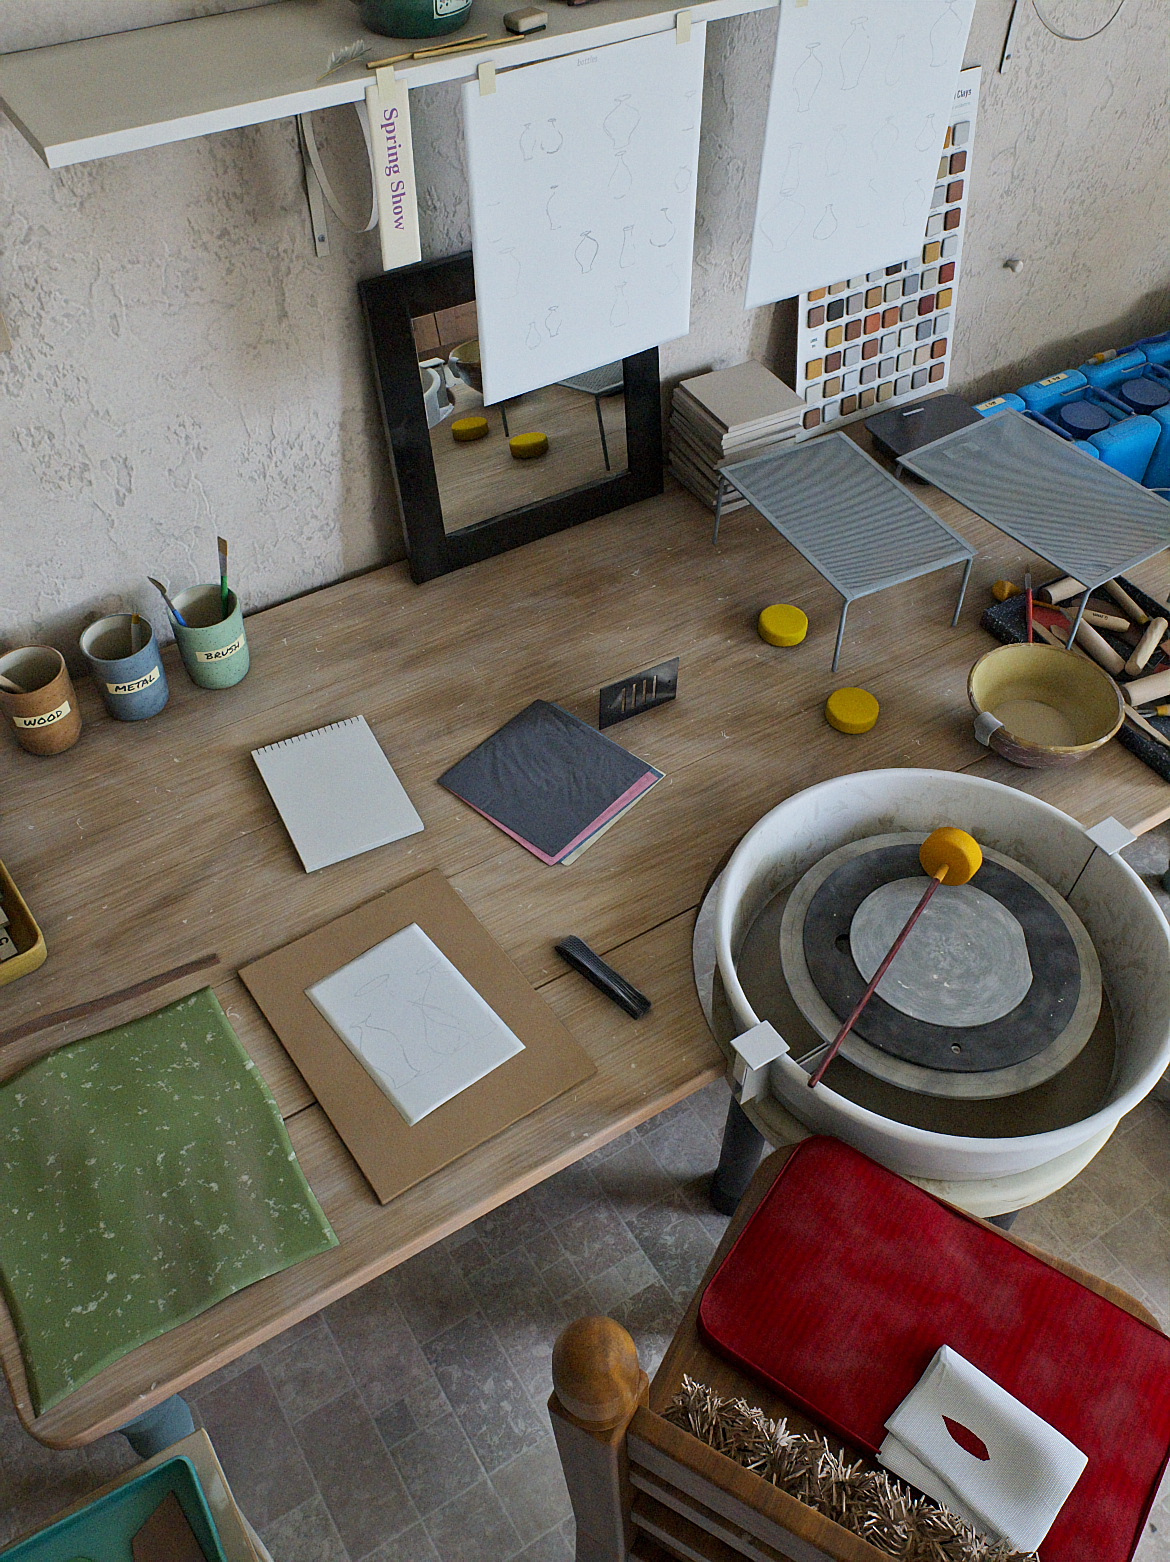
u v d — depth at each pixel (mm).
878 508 1860
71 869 1589
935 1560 822
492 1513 1564
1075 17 2045
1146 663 1833
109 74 1279
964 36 1644
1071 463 1927
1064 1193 1836
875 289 2105
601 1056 1427
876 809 1672
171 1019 1451
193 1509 1138
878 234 1780
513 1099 1385
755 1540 869
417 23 1332
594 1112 1383
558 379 1646
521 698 1791
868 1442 1162
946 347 2256
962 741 1746
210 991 1476
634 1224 1800
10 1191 1318
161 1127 1364
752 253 1686
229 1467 1594
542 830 1631
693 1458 795
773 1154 1384
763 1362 1208
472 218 1439
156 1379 1202
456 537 1933
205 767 1701
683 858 1610
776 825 1599
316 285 1649
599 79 1414
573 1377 725
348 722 1741
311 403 1754
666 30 1422
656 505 2081
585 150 1458
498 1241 1782
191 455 1707
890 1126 1323
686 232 1608
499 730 1748
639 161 1505
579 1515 1082
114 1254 1275
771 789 1686
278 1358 1679
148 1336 1226
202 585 1763
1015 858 1665
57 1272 1264
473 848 1617
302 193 1565
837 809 1654
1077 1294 1246
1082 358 2636
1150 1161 1869
